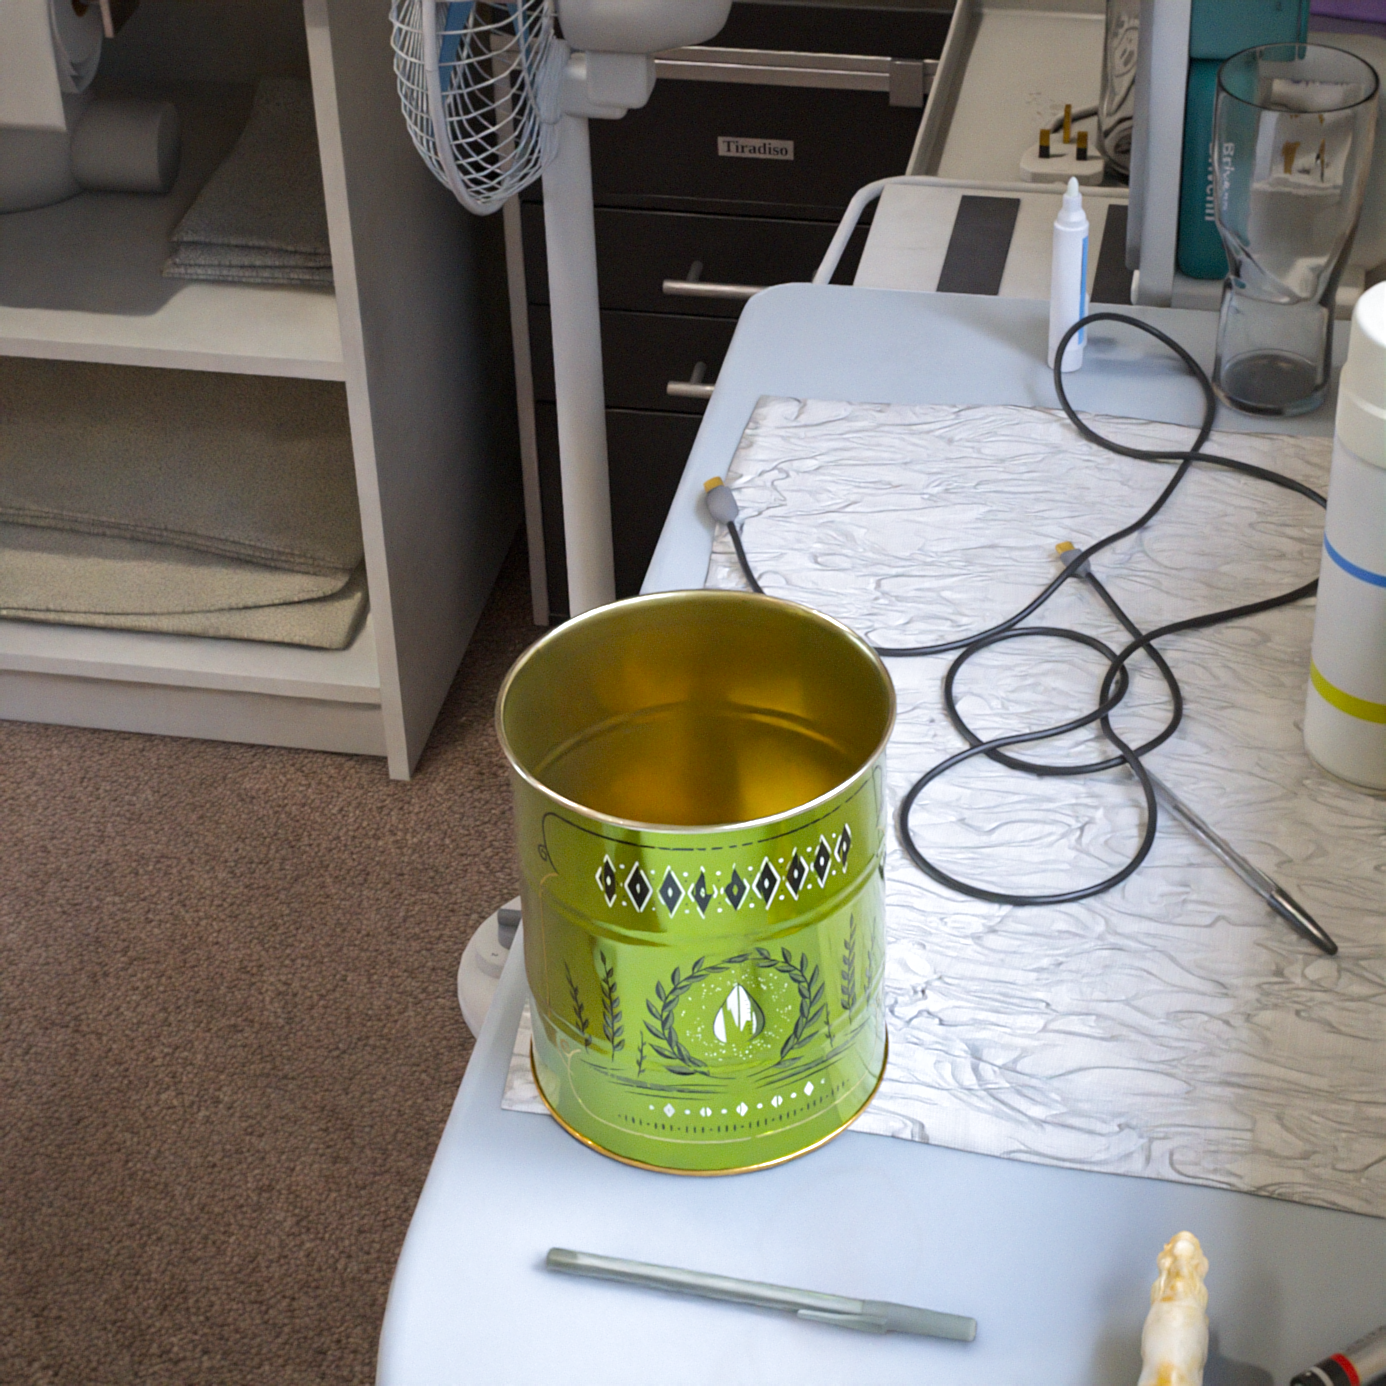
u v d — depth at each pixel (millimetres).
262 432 2891
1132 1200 1118
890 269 1688
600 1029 1106
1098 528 1454
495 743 2787
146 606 2750
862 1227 1112
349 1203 2347
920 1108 1156
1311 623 1389
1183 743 1324
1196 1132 1142
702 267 2594
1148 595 1410
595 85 2042
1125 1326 1072
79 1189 2367
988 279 1673
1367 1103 1151
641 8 1969
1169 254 1613
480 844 2676
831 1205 1121
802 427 1530
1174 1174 1126
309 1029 2499
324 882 2643
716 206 2563
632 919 1067
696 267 2587
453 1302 1090
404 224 2574
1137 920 1236
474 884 2635
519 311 2656
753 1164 1132
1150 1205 1116
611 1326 1079
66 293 2630
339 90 2370
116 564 2802
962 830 1283
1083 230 1520
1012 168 1950
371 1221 2332
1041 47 2084
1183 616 1397
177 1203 2352
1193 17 1563
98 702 2804
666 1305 1086
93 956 2577
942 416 1534
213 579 2780
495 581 2986
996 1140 1142
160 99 2913
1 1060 2482
